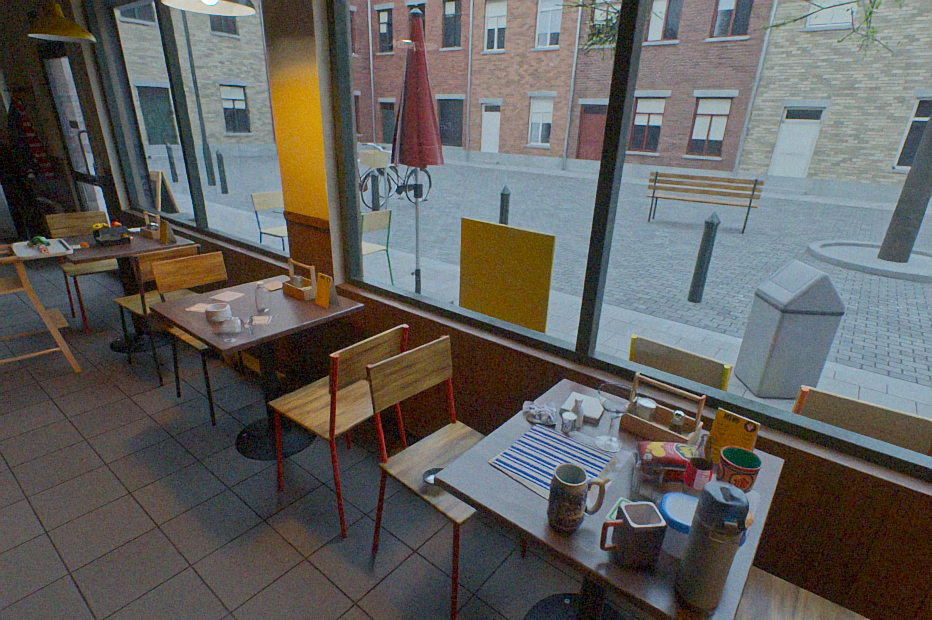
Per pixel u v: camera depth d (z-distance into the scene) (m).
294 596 1.744
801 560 1.466
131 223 4.202
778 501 1.458
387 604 1.728
